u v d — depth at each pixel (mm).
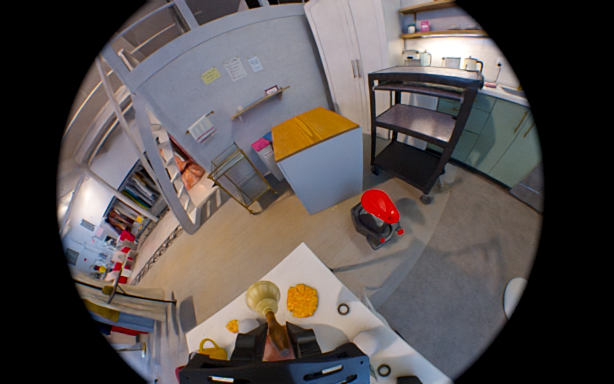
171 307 1053
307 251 403
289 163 811
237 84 1213
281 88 1398
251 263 1210
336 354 58
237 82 1199
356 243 987
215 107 1225
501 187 506
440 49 527
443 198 838
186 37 571
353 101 1605
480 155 604
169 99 852
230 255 1366
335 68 1365
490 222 476
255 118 1596
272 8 755
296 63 1410
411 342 369
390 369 110
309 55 1411
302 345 73
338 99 1792
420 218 860
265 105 1568
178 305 1059
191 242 1824
